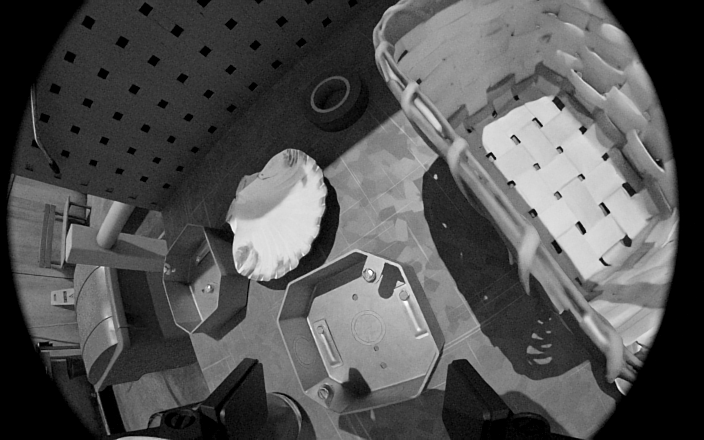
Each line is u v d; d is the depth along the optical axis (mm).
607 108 116
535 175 161
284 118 282
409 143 212
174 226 344
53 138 187
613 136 120
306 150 258
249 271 231
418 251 193
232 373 84
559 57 130
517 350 147
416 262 192
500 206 66
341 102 227
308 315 220
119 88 201
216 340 267
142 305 733
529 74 159
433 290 182
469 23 121
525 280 61
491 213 67
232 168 304
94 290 656
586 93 125
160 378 1664
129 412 1902
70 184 239
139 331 660
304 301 214
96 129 216
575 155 147
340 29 276
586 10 92
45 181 211
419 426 162
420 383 156
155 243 644
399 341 183
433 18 115
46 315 2177
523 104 171
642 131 98
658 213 104
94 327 599
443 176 195
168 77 226
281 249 237
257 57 262
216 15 200
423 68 135
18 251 2170
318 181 218
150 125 256
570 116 149
